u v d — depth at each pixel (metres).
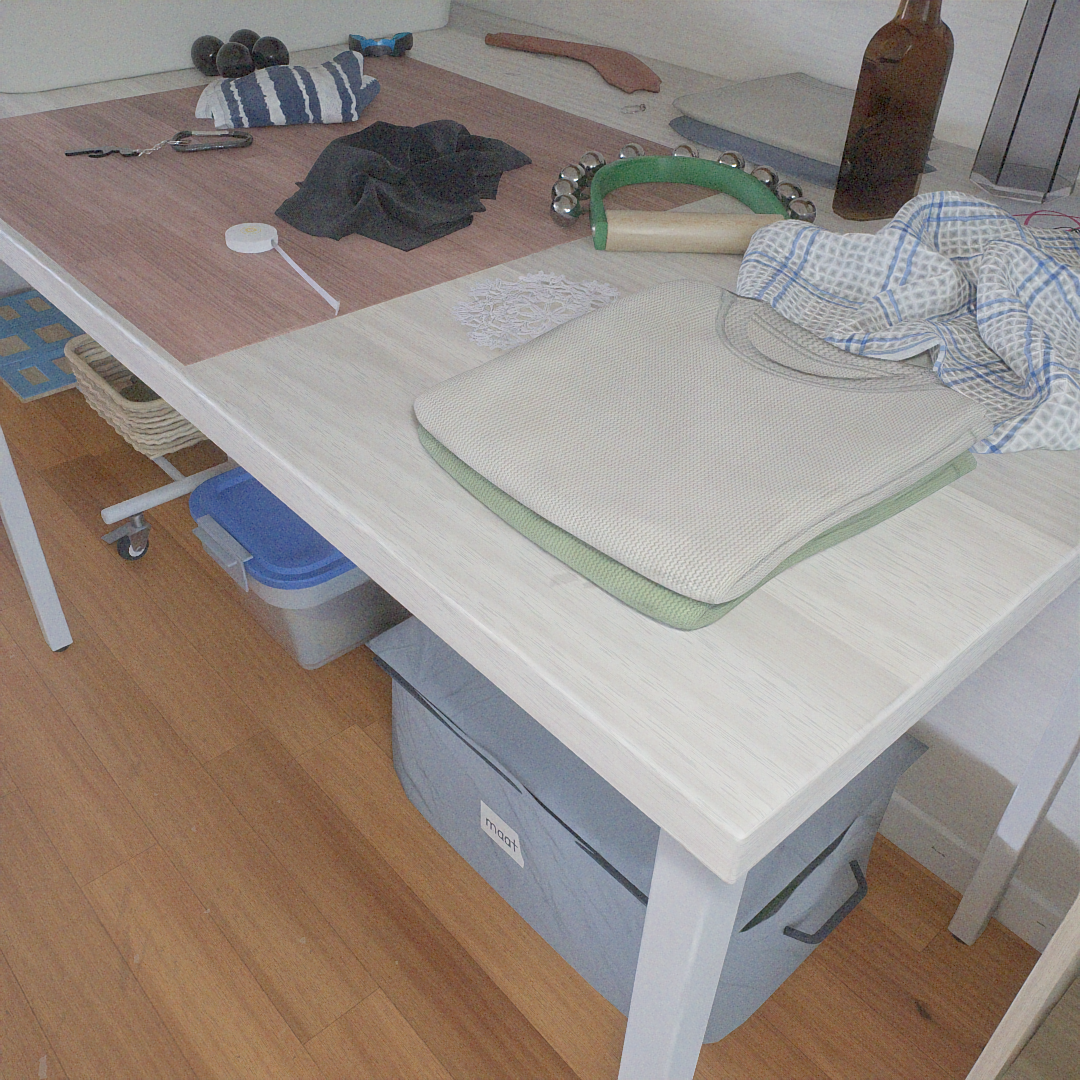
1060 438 0.491
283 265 0.641
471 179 0.724
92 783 1.313
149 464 1.878
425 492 0.458
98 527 1.727
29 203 0.708
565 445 0.427
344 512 0.446
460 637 0.409
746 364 0.483
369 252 0.660
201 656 1.497
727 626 0.395
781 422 0.444
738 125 0.821
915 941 1.175
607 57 1.067
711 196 0.765
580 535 0.387
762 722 0.356
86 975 1.113
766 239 0.635
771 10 0.971
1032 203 0.774
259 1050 1.056
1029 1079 0.978
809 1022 1.097
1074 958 0.779
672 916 0.451
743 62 1.015
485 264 0.651
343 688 1.456
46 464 1.867
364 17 1.087
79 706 1.414
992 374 0.554
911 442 0.429
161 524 1.739
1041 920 1.147
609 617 0.396
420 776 1.256
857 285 0.618
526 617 0.395
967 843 1.199
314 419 0.503
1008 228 0.647
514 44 1.086
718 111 0.839
